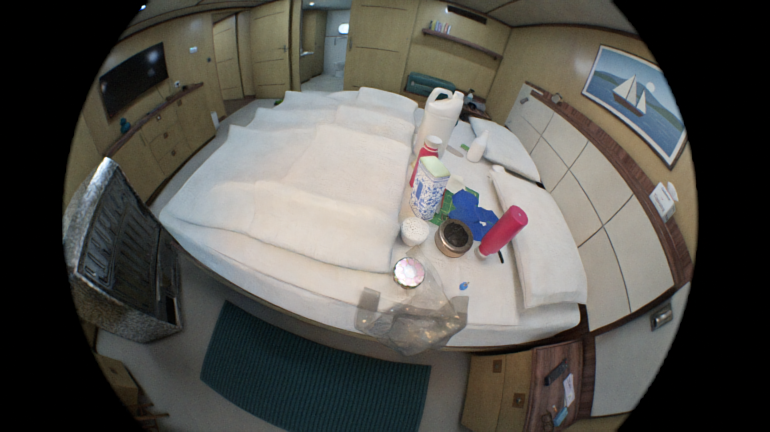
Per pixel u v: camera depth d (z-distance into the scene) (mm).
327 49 3837
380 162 770
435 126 758
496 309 486
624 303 249
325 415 598
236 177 639
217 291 887
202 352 617
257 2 1254
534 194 676
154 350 431
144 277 462
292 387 667
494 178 810
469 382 726
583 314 514
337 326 538
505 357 588
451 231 583
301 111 970
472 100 2397
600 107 486
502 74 1828
